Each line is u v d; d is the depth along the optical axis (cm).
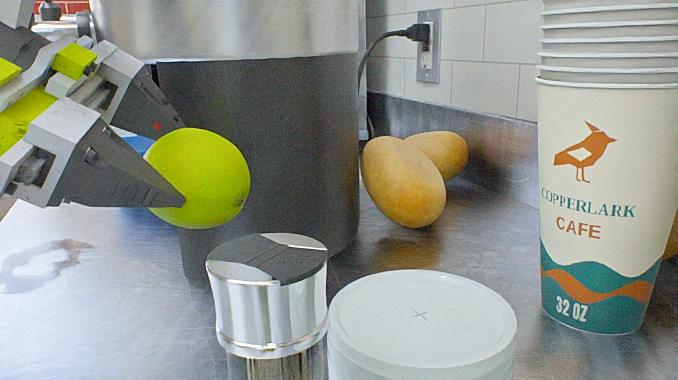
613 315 34.0
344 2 43.8
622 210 31.1
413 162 52.7
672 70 27.8
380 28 98.3
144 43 39.1
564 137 31.9
